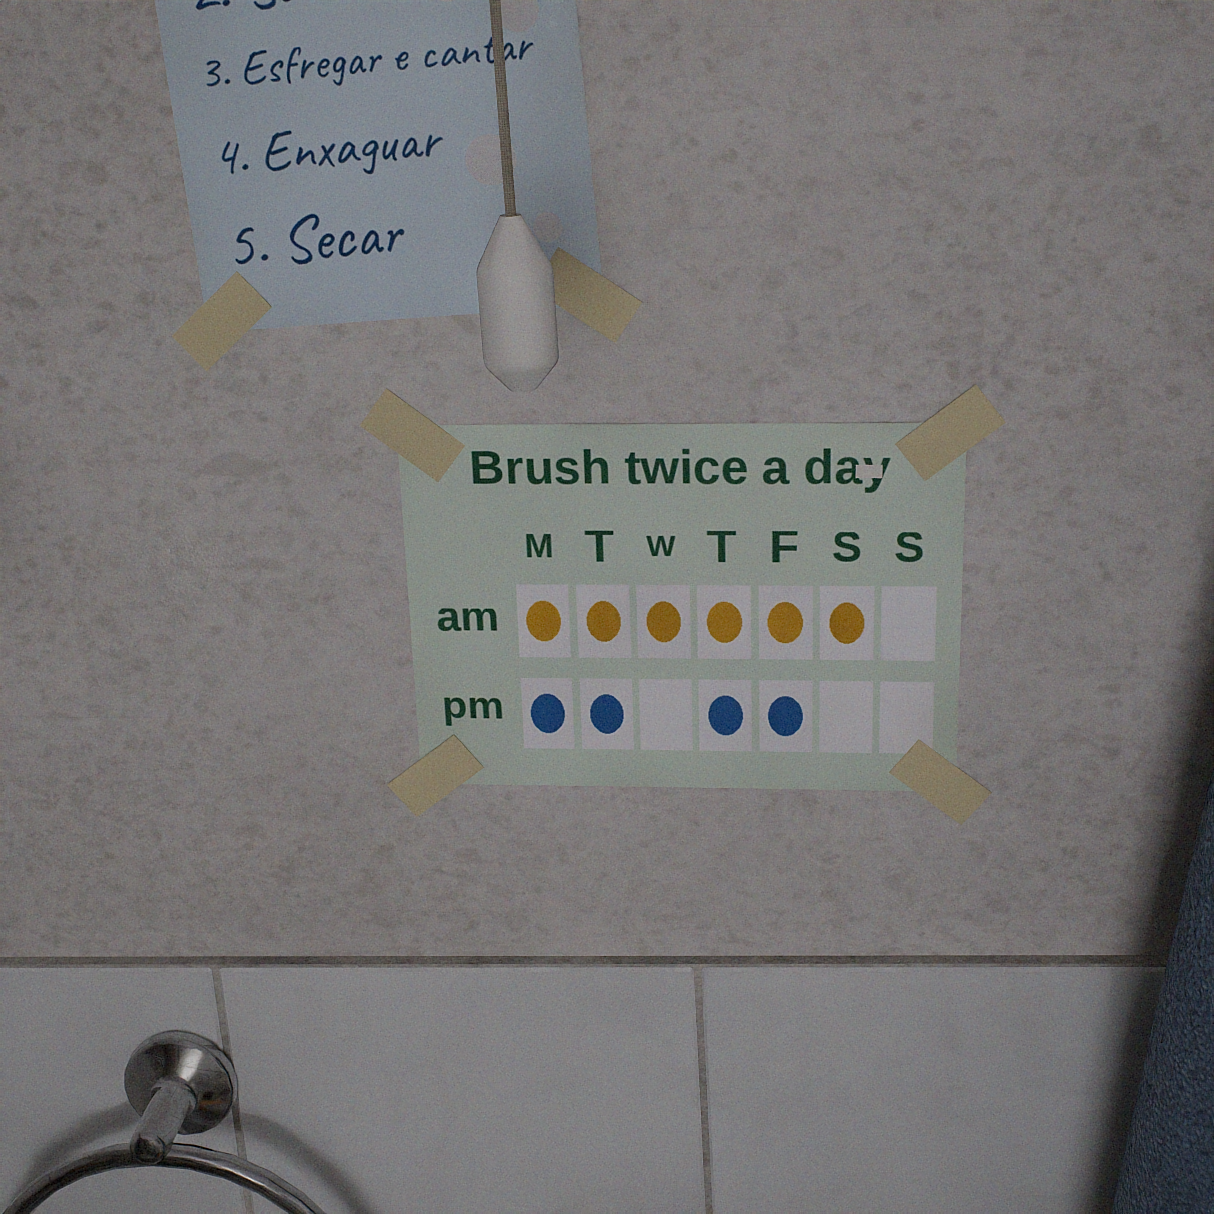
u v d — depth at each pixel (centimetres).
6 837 85.2
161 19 72.7
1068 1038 82.8
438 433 76.9
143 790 83.8
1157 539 75.9
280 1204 83.4
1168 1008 72.0
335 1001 85.5
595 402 76.1
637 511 77.4
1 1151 89.9
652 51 71.5
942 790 80.1
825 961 83.0
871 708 79.2
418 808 82.6
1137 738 78.8
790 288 73.9
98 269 76.2
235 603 80.4
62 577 80.8
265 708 81.9
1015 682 78.4
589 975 83.9
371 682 81.1
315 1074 86.9
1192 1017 70.5
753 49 71.1
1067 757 79.3
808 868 82.1
